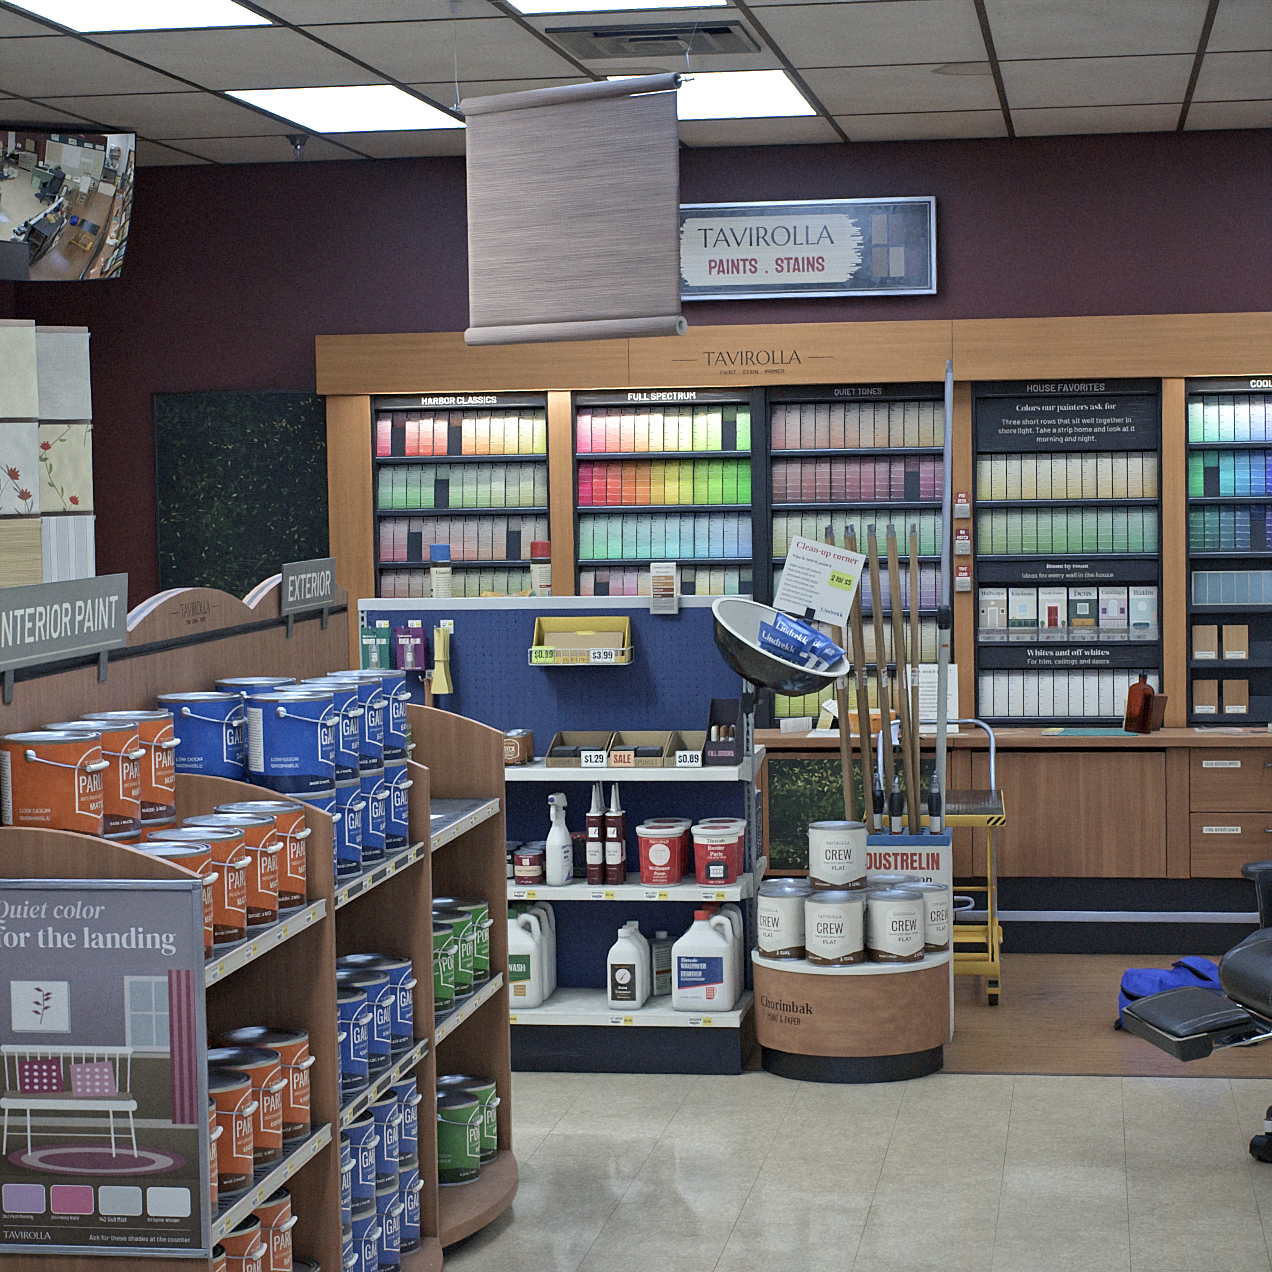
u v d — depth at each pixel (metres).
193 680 5.914
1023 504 10.531
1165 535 10.439
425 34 7.868
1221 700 10.505
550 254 7.171
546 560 9.094
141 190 11.181
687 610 8.707
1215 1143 7.452
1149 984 8.891
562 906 8.826
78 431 9.605
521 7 7.452
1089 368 10.316
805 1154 7.408
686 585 10.779
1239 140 10.524
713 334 10.518
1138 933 10.277
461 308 11.014
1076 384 10.470
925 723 10.153
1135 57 8.570
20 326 9.127
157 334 11.207
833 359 10.456
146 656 5.621
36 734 4.890
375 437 10.896
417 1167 6.234
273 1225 5.182
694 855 8.751
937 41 8.165
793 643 8.330
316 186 11.072
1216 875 10.191
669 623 8.718
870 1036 8.208
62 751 4.759
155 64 8.365
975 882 10.356
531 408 10.879
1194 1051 7.039
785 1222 6.751
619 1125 7.768
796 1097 8.071
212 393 11.163
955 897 10.238
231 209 11.130
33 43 7.908
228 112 9.516
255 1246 5.021
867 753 8.789
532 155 7.189
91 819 4.801
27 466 9.132
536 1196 7.030
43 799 4.757
